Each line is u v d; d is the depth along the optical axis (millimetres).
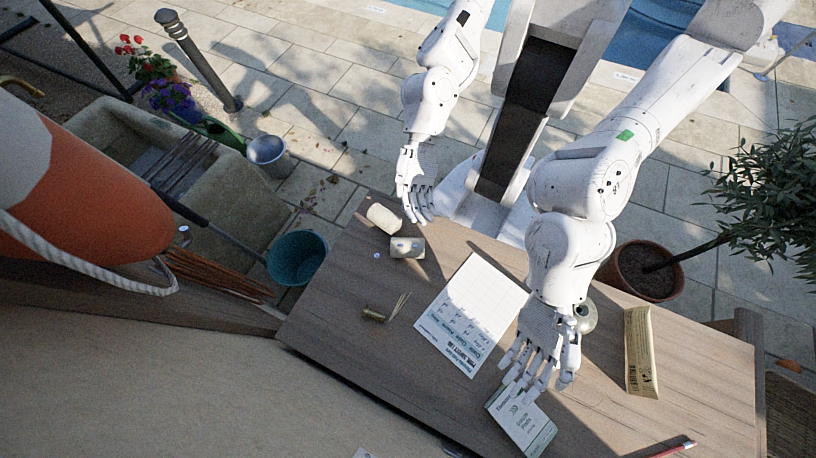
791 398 873
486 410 503
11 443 120
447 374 528
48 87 2198
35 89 753
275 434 235
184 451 165
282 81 2193
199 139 1221
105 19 2568
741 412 498
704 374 523
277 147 1783
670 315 568
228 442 193
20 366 164
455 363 533
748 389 513
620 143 328
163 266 412
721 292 1477
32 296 231
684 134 1928
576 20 504
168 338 318
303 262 1566
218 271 664
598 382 520
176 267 569
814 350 1359
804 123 1957
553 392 514
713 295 1474
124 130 1434
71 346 209
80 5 2666
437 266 616
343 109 2063
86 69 2283
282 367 436
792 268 1529
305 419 294
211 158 1252
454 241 641
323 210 1711
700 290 1484
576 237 323
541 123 739
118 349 239
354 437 314
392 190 1766
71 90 2176
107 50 2382
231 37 2435
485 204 1369
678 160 1838
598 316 569
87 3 2679
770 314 1429
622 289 1276
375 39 2402
